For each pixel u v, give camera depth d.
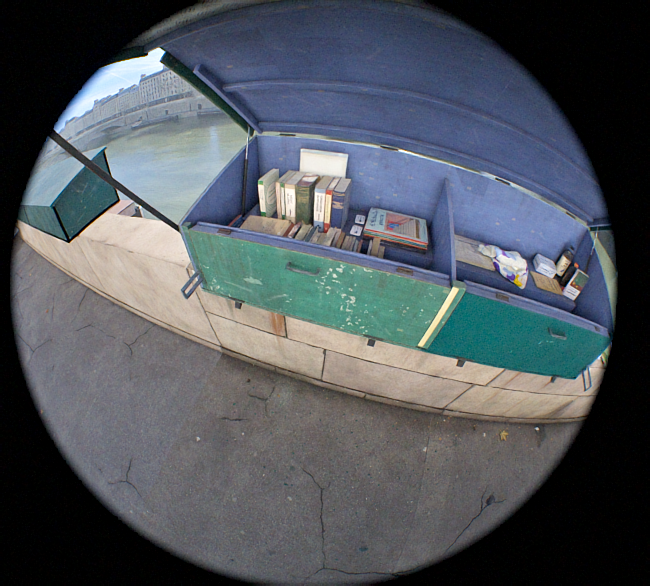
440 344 0.870
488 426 1.427
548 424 1.305
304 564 0.828
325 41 0.453
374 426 1.509
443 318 0.776
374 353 1.237
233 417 1.520
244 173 1.149
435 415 1.540
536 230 0.992
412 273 0.724
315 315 0.974
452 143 0.831
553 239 0.968
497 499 0.984
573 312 0.895
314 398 1.650
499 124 0.544
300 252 0.775
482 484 1.113
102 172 0.500
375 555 0.861
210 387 1.658
